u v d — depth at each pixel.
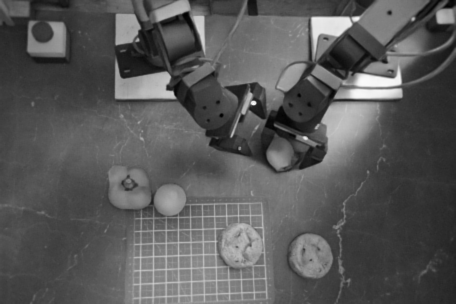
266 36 1.019
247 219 0.920
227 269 0.894
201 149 0.946
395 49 1.010
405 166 0.981
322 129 0.845
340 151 0.975
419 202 0.966
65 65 0.958
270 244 0.914
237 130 0.963
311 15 2.043
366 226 0.944
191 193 0.923
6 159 0.903
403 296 0.919
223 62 0.995
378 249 0.935
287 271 0.907
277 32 1.024
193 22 0.662
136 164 0.926
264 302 0.888
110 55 0.973
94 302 0.860
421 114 1.012
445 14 1.032
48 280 0.861
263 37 1.018
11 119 0.922
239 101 0.758
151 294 0.871
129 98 0.938
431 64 1.042
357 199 0.955
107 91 0.954
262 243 0.912
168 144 0.941
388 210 0.956
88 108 0.942
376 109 1.005
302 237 0.910
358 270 0.922
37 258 0.868
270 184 0.944
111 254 0.882
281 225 0.927
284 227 0.926
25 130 0.919
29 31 0.910
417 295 0.922
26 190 0.894
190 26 0.685
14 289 0.853
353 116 0.996
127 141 0.934
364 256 0.929
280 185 0.945
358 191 0.959
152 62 0.932
